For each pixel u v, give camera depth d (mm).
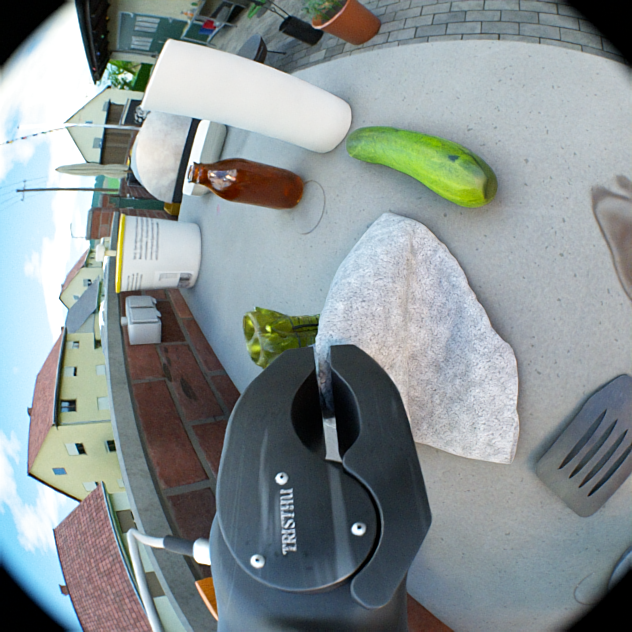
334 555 59
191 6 2689
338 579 53
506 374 182
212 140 586
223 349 603
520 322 185
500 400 182
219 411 496
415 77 229
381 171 279
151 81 172
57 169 3212
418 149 195
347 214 320
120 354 528
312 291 371
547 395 166
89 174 3665
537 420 170
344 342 176
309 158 369
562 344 158
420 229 229
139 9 2476
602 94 93
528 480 168
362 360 137
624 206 109
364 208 301
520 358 185
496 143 183
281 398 114
